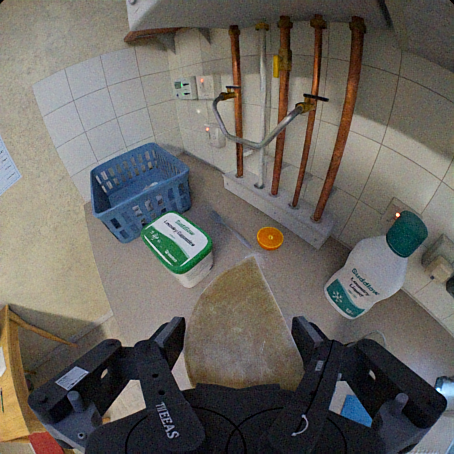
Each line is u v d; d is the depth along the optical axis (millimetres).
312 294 386
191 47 442
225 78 453
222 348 95
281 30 206
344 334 311
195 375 85
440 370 158
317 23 152
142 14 137
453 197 166
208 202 631
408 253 177
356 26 113
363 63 183
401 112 188
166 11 142
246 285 124
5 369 252
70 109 442
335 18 135
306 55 253
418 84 126
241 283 126
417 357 216
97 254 503
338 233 473
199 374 85
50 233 633
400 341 261
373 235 378
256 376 81
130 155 698
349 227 432
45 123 395
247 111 482
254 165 603
